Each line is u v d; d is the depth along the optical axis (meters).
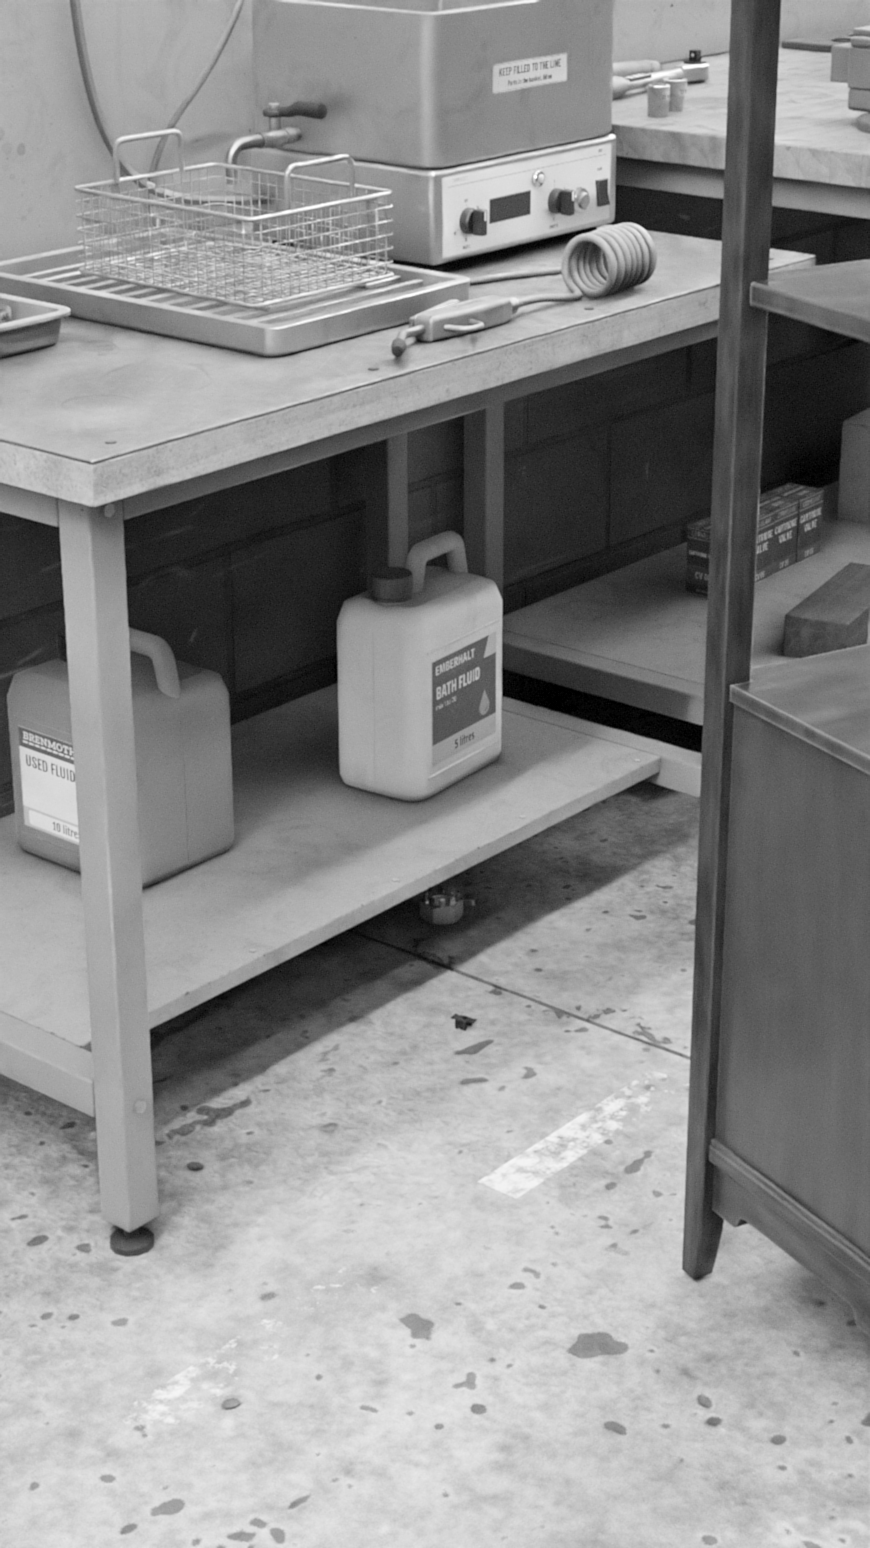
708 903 2.279
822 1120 2.211
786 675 2.218
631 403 3.826
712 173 3.108
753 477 2.133
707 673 2.210
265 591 3.301
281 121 2.849
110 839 2.303
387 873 2.853
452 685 3.022
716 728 2.214
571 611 3.672
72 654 2.255
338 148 2.807
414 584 3.010
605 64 2.916
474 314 2.532
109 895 2.323
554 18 2.826
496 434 3.478
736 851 2.246
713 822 2.247
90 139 2.863
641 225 3.735
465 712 3.058
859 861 2.092
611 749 3.189
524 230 2.876
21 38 2.753
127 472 2.152
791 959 2.204
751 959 2.258
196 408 2.275
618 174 3.196
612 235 2.678
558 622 3.629
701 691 3.375
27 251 2.832
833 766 2.098
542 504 3.716
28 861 2.884
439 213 2.757
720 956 2.295
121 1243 2.479
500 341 2.511
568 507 3.767
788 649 3.491
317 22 2.773
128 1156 2.428
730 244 2.062
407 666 2.962
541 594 3.768
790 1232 2.289
